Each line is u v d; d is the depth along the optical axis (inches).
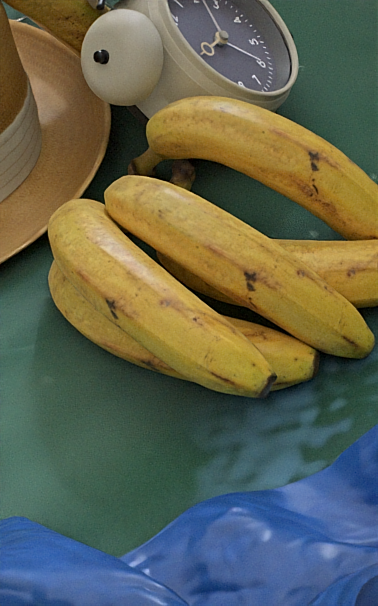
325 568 22.03
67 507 24.25
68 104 32.44
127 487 24.55
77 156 31.04
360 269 26.79
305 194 27.30
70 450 25.17
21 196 30.19
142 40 27.79
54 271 27.28
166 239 25.20
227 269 24.95
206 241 24.90
